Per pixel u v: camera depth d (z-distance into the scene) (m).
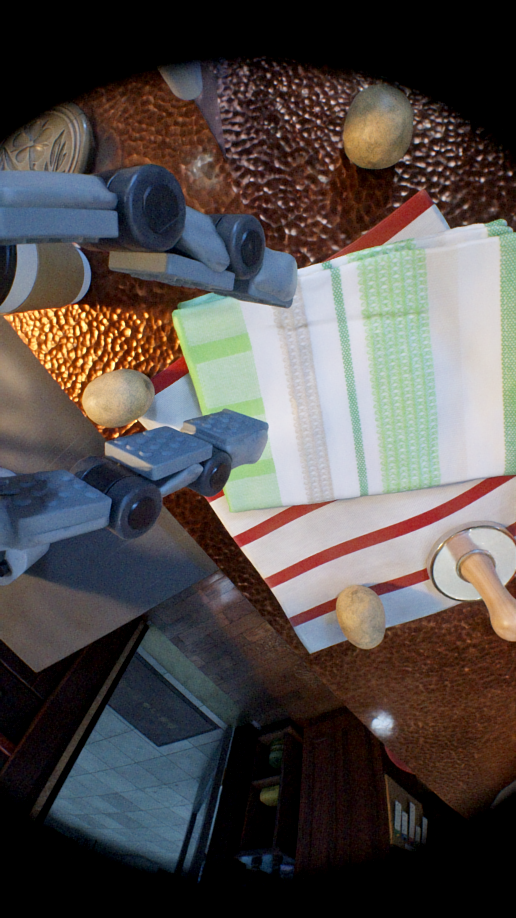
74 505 0.062
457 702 0.350
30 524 0.055
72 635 0.500
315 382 0.245
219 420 0.108
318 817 1.330
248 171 0.220
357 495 0.271
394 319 0.224
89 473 0.076
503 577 0.282
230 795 1.585
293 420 0.254
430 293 0.213
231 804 1.534
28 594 0.485
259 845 1.412
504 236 0.184
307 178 0.217
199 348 0.247
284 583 0.325
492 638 0.316
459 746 0.375
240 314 0.232
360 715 0.376
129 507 0.071
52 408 0.377
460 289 0.208
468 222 0.210
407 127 0.166
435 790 0.414
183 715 2.000
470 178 0.200
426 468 0.254
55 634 0.506
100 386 0.242
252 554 0.320
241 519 0.310
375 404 0.245
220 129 0.204
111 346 0.276
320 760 1.574
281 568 0.321
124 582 0.446
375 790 1.292
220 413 0.114
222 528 0.318
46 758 0.768
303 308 0.228
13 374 0.371
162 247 0.055
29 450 0.401
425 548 0.293
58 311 0.272
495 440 0.234
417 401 0.239
